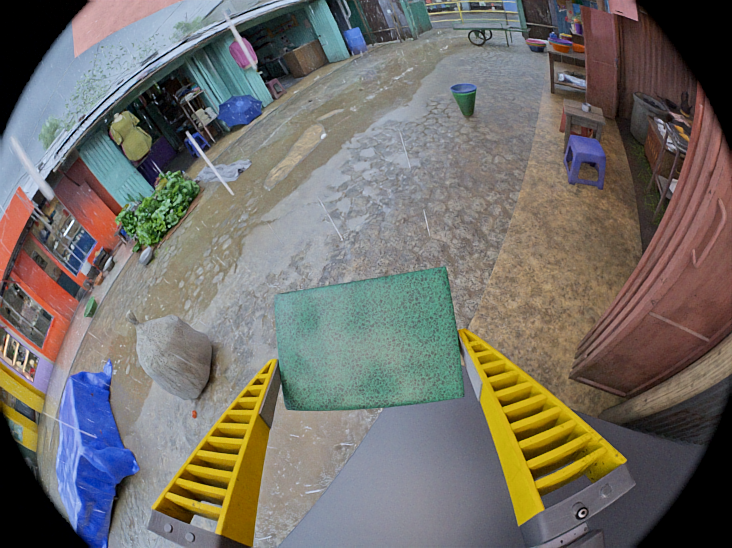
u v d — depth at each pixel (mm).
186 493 78
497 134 1993
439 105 2596
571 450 65
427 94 2880
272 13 4234
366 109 3087
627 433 228
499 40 4231
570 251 1221
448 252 1508
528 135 1878
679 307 319
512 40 4129
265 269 1928
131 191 3637
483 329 1186
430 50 4469
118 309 2588
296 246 1951
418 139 2285
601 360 682
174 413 1455
